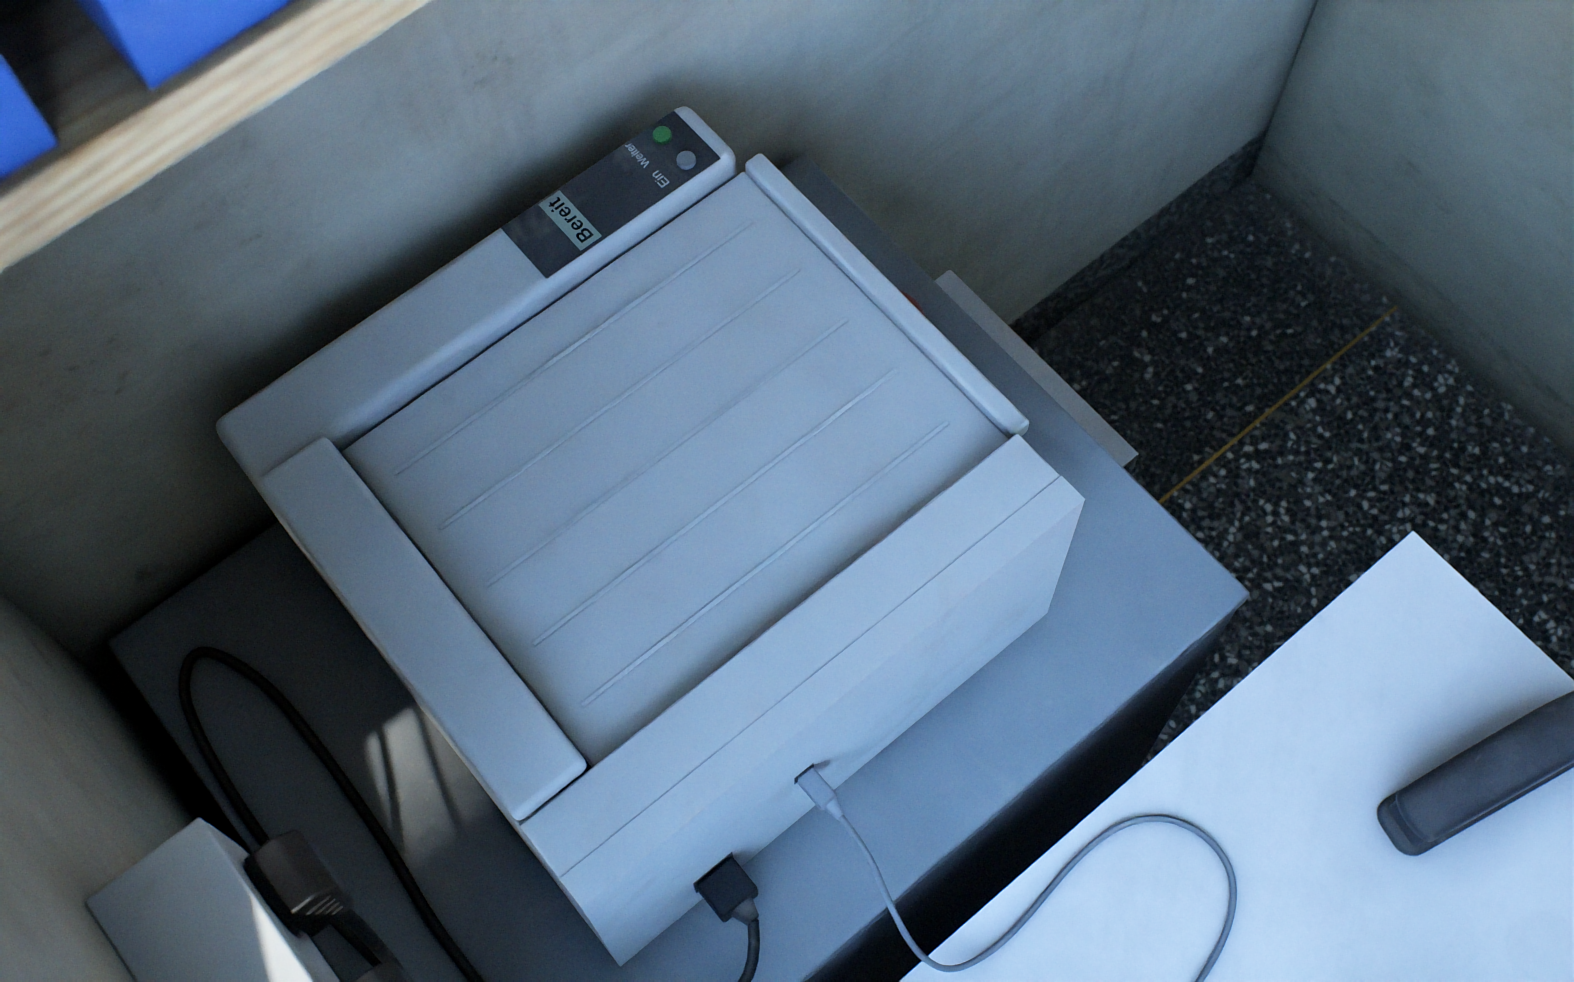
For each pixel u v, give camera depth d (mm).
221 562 1172
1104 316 2059
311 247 1012
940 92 1410
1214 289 2072
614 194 1063
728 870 1024
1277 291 2069
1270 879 1047
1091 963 1028
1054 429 1203
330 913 743
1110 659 1133
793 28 1190
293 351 1075
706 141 1080
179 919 694
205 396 1048
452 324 1028
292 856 726
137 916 695
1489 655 1103
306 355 1087
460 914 1071
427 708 948
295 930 727
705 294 1052
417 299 1035
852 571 958
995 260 1768
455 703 919
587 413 1019
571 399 1023
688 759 915
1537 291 1842
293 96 911
